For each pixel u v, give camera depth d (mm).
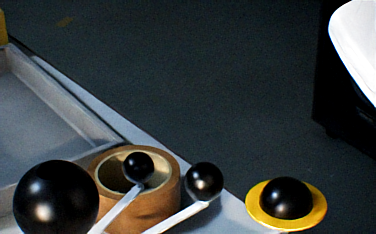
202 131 2422
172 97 2583
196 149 2347
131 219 870
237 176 2238
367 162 2279
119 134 1047
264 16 3039
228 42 2877
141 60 2784
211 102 2554
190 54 2812
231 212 915
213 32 2942
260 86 2627
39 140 1033
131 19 3042
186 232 889
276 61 2759
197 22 3011
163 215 882
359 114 2210
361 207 2120
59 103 1074
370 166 2264
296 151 2329
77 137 1037
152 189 952
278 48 2833
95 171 902
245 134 2405
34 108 1095
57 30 2981
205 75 2692
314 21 2996
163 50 2840
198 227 895
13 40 1266
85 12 3099
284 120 2462
